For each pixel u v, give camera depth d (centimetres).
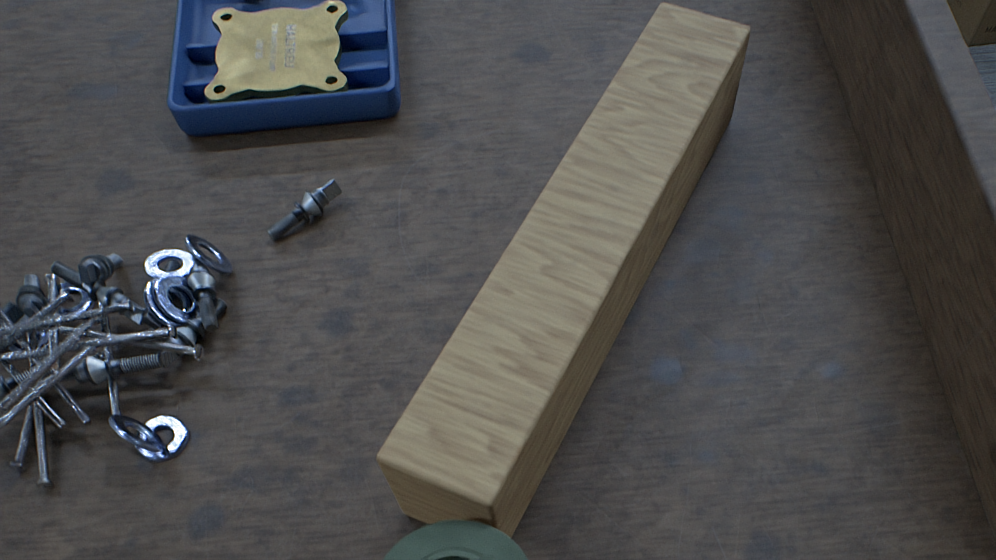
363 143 35.5
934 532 27.6
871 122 33.8
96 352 30.9
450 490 23.5
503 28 38.6
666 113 29.9
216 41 37.7
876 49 32.8
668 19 32.1
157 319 30.3
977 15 168.0
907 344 30.9
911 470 28.6
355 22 38.2
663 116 29.8
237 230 33.4
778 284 32.1
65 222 33.6
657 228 30.0
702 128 30.6
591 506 28.1
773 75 37.2
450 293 32.0
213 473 28.7
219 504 28.2
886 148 32.7
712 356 30.7
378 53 37.3
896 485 28.4
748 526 27.8
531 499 28.2
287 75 35.1
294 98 34.4
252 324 31.4
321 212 33.3
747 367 30.5
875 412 29.6
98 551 27.4
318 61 35.5
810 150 35.2
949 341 29.1
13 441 29.2
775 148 35.3
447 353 25.4
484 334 25.7
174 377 30.4
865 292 32.0
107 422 29.6
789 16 38.9
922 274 30.6
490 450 24.0
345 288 32.1
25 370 30.5
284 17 36.7
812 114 36.1
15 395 25.0
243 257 32.8
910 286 31.7
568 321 25.9
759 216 33.6
